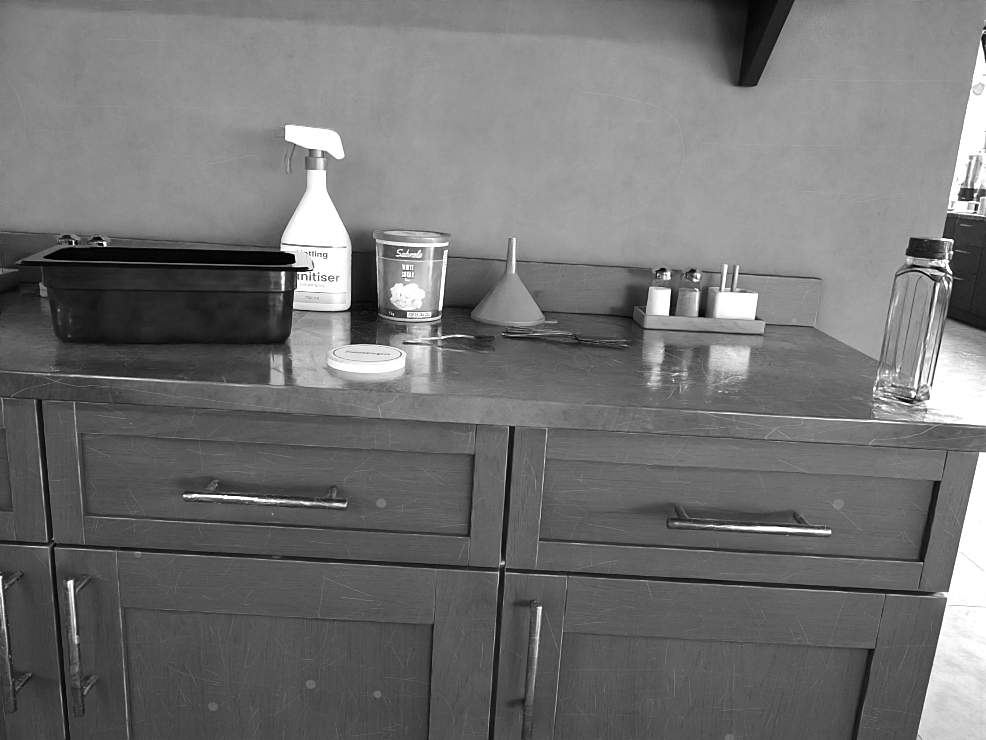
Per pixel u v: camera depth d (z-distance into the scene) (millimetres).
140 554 890
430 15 1232
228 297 960
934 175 1284
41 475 868
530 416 830
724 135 1272
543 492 876
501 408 828
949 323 6964
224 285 952
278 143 1282
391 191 1298
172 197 1304
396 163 1287
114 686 932
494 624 907
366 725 951
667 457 856
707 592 895
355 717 949
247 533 883
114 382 825
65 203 1308
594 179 1291
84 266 895
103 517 880
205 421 851
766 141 1273
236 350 958
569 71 1250
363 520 886
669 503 877
